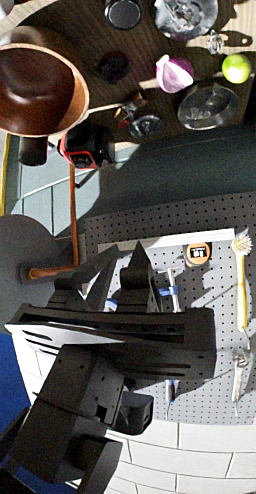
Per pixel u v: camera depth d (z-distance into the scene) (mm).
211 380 434
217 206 438
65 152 410
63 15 135
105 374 91
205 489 417
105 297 164
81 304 133
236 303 419
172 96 333
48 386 75
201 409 439
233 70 208
